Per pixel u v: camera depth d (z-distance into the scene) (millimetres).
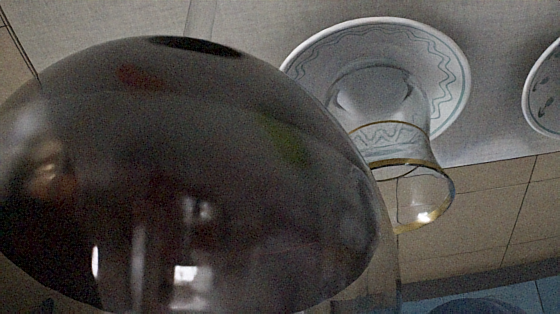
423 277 2245
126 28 272
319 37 266
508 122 360
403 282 2261
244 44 290
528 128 367
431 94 318
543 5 288
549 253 2236
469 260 2173
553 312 2059
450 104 317
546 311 2067
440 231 1956
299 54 274
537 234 2079
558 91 331
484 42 305
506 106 348
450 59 291
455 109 317
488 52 311
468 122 356
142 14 267
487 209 1878
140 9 265
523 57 317
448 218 1892
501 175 1728
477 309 98
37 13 256
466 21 293
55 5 255
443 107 321
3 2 247
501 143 376
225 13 274
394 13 285
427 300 2166
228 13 274
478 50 309
